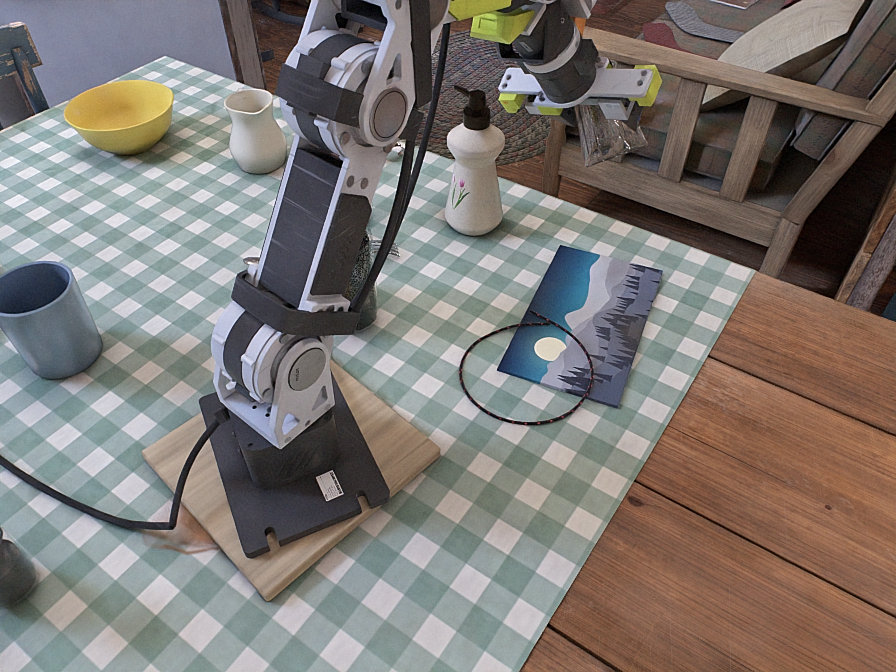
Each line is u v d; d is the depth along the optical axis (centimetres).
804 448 65.3
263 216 91.7
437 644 53.1
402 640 53.3
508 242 87.3
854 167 234.2
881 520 60.1
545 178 199.0
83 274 83.9
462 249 86.4
